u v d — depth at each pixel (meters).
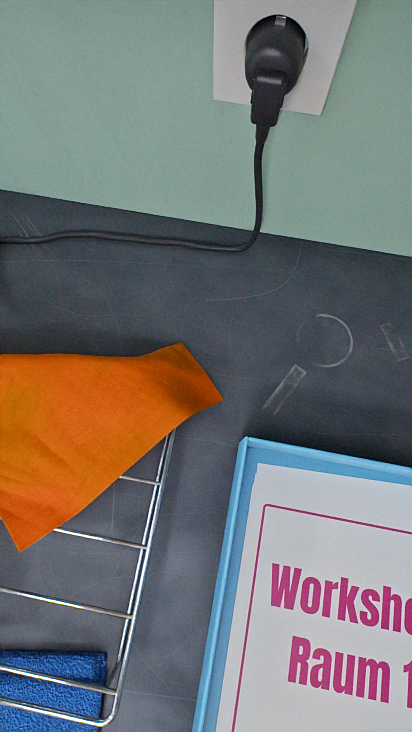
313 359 0.401
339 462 0.355
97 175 0.404
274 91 0.241
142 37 0.264
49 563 0.349
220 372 0.397
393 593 0.338
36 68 0.301
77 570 0.348
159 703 0.321
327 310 0.416
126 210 0.449
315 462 0.370
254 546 0.348
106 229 0.442
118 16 0.254
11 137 0.375
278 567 0.344
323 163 0.336
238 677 0.321
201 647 0.332
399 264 0.431
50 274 0.426
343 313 0.415
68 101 0.324
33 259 0.431
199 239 0.439
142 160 0.372
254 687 0.320
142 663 0.329
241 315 0.414
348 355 0.403
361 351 0.404
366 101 0.277
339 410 0.387
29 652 0.326
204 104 0.303
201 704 0.274
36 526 0.313
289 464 0.369
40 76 0.307
